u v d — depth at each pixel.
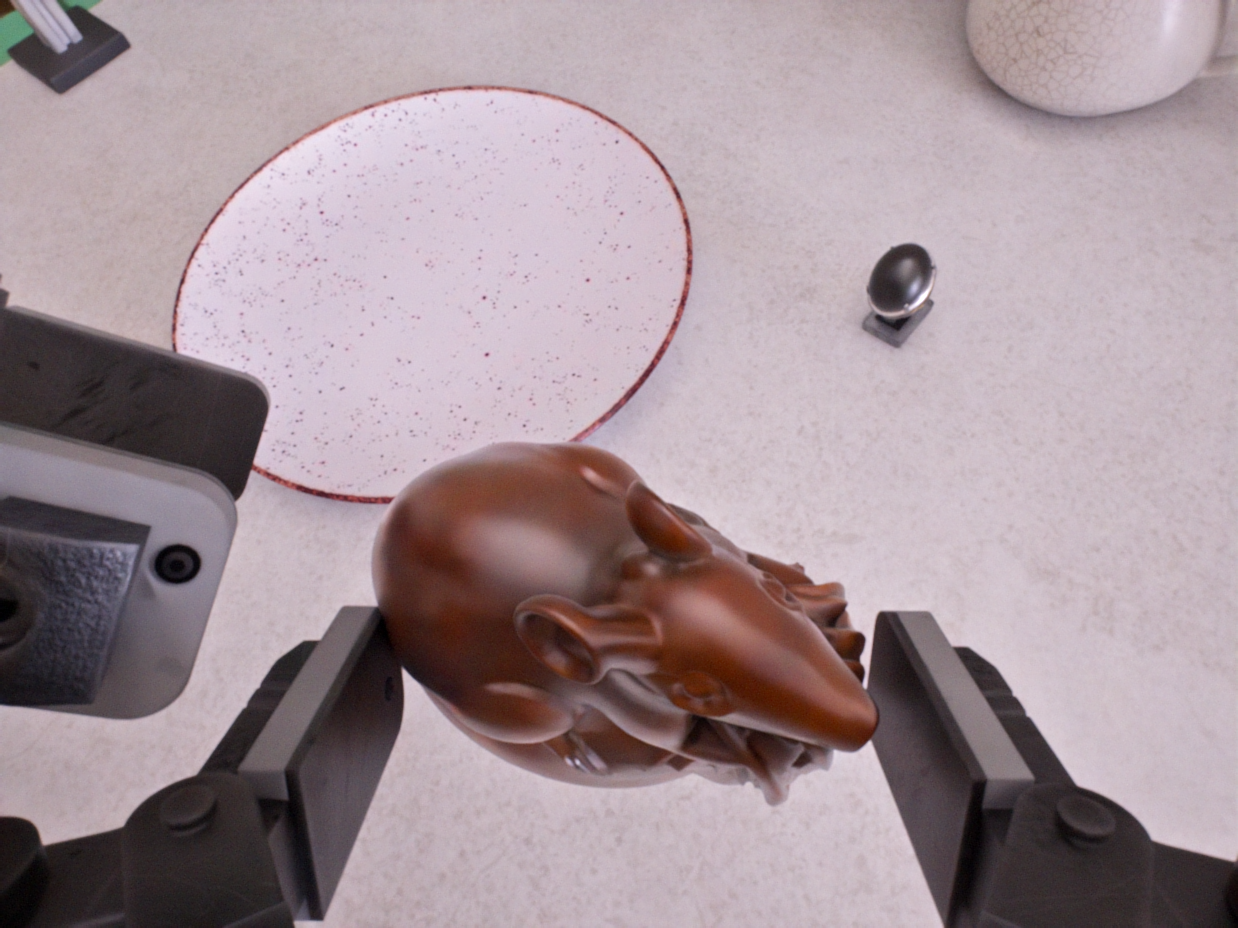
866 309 0.418
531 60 0.533
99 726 0.354
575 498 0.112
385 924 0.309
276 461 0.383
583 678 0.092
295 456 0.387
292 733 0.095
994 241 0.430
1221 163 0.440
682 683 0.092
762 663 0.090
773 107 0.492
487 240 0.452
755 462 0.384
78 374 0.123
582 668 0.093
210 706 0.354
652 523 0.092
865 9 0.525
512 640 0.105
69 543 0.063
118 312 0.465
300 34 0.569
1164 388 0.381
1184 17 0.402
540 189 0.466
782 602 0.095
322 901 0.097
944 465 0.374
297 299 0.445
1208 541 0.346
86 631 0.066
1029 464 0.370
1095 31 0.409
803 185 0.461
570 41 0.538
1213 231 0.420
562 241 0.446
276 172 0.475
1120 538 0.351
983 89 0.482
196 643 0.074
